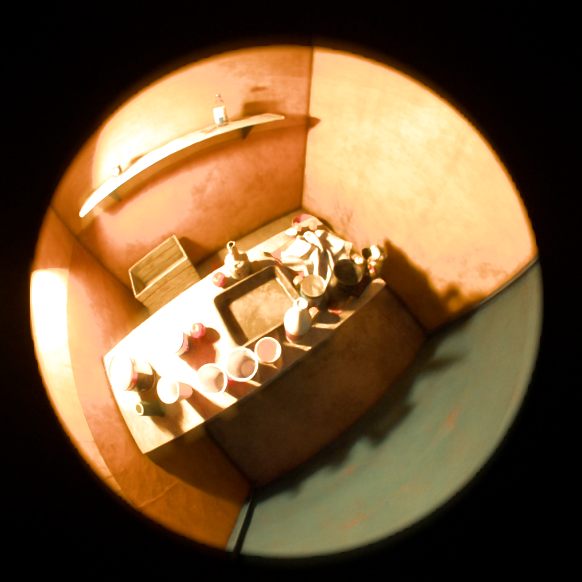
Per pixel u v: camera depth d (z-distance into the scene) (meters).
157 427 0.562
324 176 1.597
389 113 0.689
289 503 0.654
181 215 1.336
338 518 0.376
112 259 1.110
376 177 1.169
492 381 0.397
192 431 1.051
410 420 0.736
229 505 0.643
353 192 1.460
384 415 1.034
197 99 0.633
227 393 0.647
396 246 1.432
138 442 0.515
